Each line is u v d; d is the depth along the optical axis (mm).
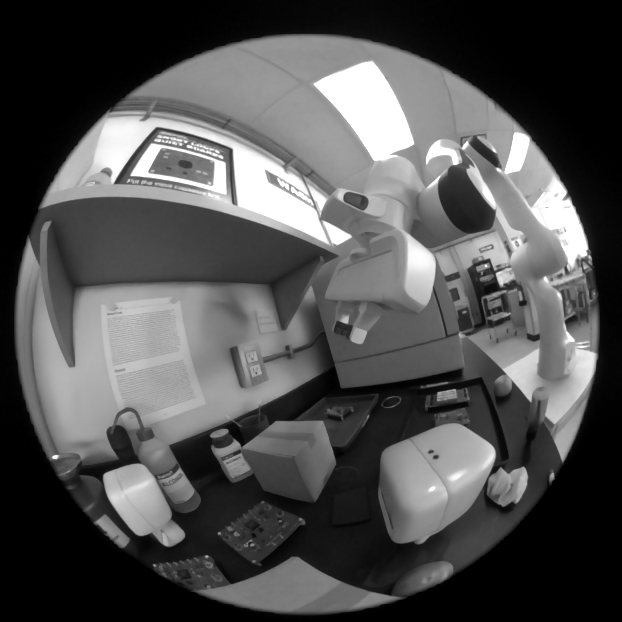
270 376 543
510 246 1306
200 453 289
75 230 66
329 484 211
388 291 140
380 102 514
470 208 118
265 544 89
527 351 1132
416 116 572
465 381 318
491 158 117
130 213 133
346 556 65
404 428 293
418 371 484
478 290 3254
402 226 179
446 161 170
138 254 219
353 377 629
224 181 574
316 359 742
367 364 592
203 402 358
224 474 267
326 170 1393
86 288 175
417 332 480
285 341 636
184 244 267
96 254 141
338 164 1321
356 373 620
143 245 208
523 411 117
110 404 183
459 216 139
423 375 473
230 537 93
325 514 146
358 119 745
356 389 658
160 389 288
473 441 75
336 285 272
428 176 1452
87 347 168
